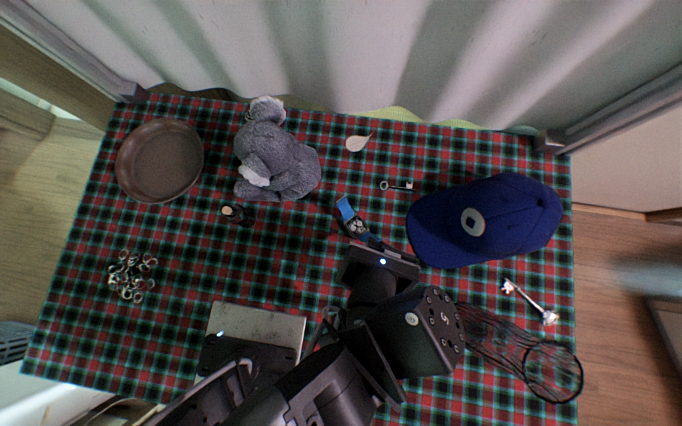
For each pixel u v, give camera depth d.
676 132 0.643
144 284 0.511
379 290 0.283
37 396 0.838
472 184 0.458
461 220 0.440
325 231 0.515
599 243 1.217
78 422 1.047
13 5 0.387
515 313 0.468
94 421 1.065
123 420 1.097
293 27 0.387
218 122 0.577
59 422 0.920
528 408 0.437
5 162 1.459
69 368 0.485
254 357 0.433
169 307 0.499
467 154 0.534
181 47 0.481
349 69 0.434
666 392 1.083
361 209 0.521
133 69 0.550
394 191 0.525
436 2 0.331
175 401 0.251
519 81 0.410
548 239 0.404
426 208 0.500
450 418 0.439
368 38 0.376
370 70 0.441
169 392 0.468
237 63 0.485
